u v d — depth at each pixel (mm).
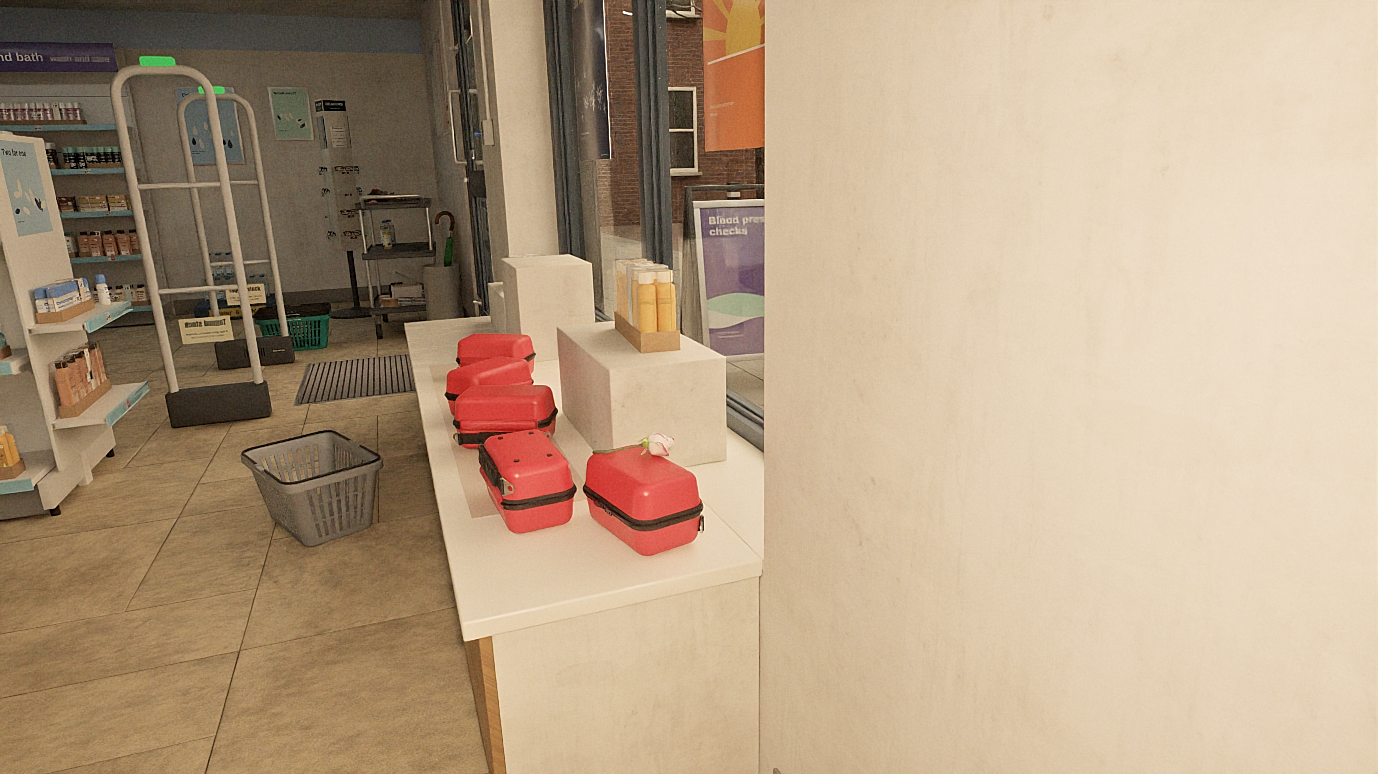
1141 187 532
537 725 1139
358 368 4426
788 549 1116
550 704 1138
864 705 966
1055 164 598
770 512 1159
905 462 827
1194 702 539
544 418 1671
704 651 1217
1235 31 460
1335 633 447
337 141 5803
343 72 6393
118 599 2027
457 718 1561
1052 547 647
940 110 711
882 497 876
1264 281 463
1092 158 566
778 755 1237
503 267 2639
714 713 1254
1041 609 666
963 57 676
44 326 2468
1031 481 661
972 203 687
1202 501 517
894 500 854
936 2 699
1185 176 501
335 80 6386
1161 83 509
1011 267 653
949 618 787
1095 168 564
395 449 3113
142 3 5571
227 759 1457
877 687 933
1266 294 463
